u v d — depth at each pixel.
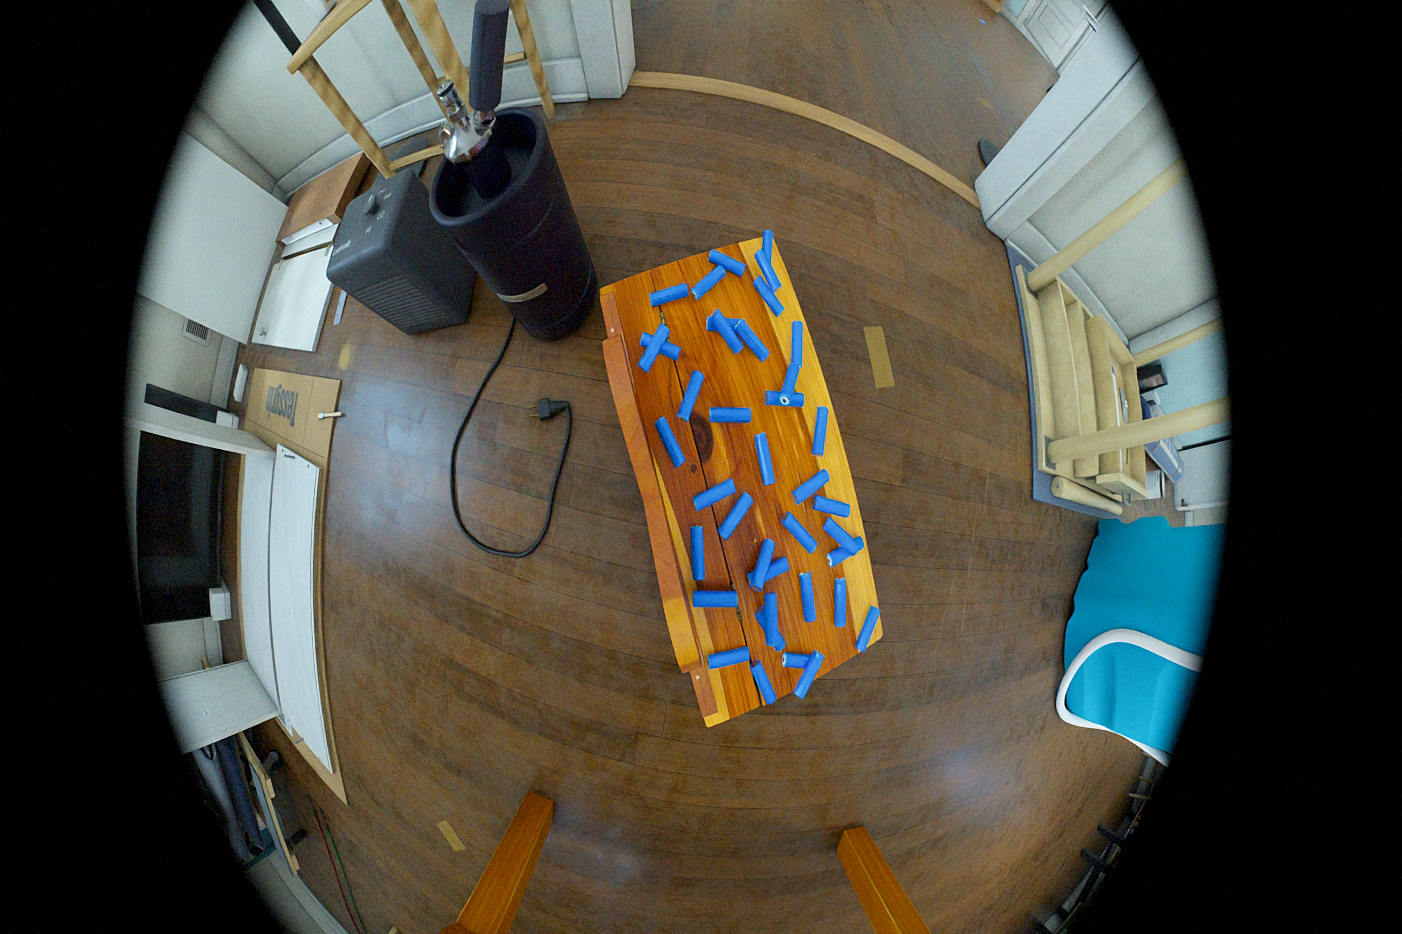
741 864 0.398
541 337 0.497
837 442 0.371
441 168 0.262
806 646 0.341
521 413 0.503
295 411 0.500
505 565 0.472
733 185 0.559
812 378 0.381
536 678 0.449
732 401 0.377
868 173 0.574
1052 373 0.482
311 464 0.467
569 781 0.424
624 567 0.474
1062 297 0.437
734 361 0.383
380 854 0.352
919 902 0.344
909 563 0.471
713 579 0.352
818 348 0.517
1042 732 0.393
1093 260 0.394
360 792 0.382
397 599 0.459
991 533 0.473
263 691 0.358
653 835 0.410
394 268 0.335
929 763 0.414
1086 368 0.422
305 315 0.526
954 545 0.473
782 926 0.365
